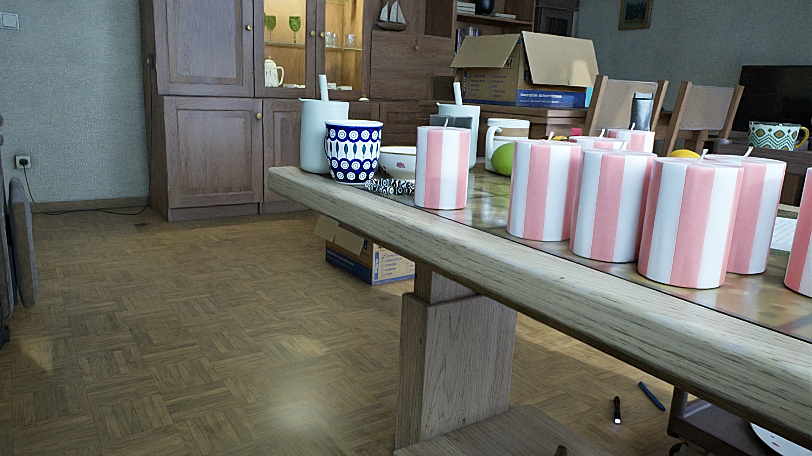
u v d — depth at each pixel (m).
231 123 3.374
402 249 0.697
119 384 1.572
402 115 4.006
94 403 1.477
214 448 1.321
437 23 4.396
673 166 0.475
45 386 1.545
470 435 1.102
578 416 1.524
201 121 3.280
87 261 2.575
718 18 4.386
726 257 0.487
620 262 0.551
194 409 1.471
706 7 4.453
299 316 2.084
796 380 0.347
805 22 3.915
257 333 1.929
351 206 0.791
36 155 3.335
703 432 1.216
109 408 1.458
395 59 4.034
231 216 3.539
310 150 0.979
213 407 1.484
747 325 0.409
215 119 3.320
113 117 3.509
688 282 0.483
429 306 1.024
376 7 4.272
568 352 1.898
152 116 3.419
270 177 1.033
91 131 3.461
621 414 1.543
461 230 0.644
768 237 0.530
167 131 3.192
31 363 1.662
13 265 1.791
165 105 3.158
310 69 3.713
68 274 2.400
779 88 3.816
